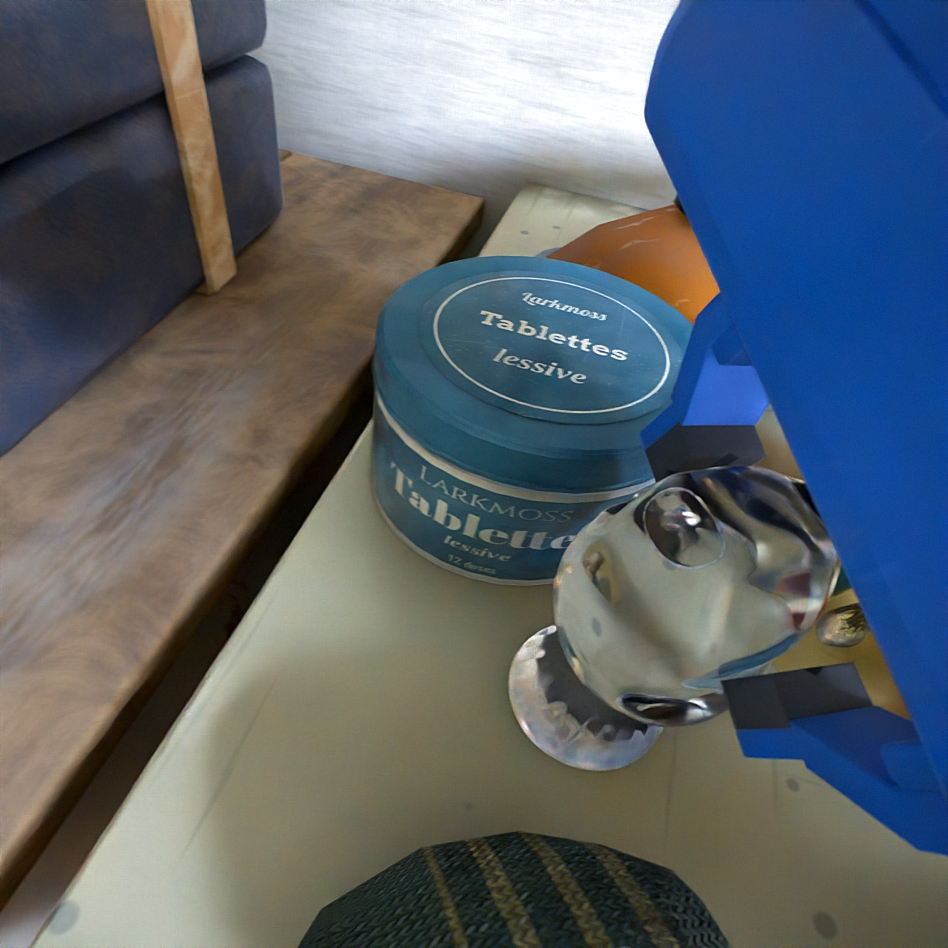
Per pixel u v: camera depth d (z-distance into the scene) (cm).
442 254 39.0
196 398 27.4
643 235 27.4
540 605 20.2
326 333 31.9
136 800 15.1
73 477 23.7
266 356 30.0
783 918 15.1
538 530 17.7
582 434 15.4
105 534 22.2
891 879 16.0
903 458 7.2
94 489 23.4
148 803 15.0
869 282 7.5
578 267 21.2
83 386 26.1
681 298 27.7
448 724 17.3
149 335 29.9
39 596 20.3
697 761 17.5
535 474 15.6
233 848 14.6
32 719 17.8
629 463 15.5
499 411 15.6
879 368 7.4
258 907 14.0
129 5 21.8
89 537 22.0
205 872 14.3
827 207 8.1
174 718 28.7
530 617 19.9
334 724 16.9
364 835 15.2
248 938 13.6
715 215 10.1
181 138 26.2
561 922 10.0
